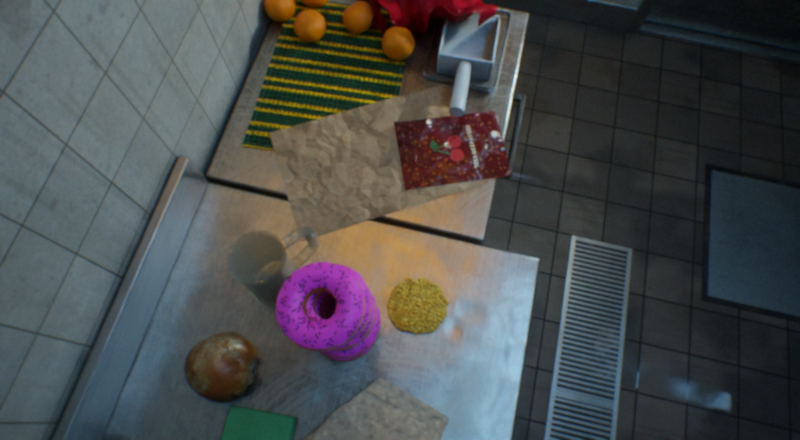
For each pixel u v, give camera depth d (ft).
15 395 1.944
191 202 2.799
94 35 1.927
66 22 1.786
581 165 5.978
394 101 3.141
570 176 5.924
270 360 2.598
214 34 2.777
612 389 5.087
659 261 5.575
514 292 2.745
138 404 2.512
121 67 2.113
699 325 5.332
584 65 6.487
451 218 2.891
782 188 5.908
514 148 3.244
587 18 6.639
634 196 5.848
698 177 5.948
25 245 1.830
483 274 2.778
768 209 5.810
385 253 2.811
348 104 3.135
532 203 5.795
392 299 2.684
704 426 4.980
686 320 5.349
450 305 2.714
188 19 2.505
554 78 6.408
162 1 2.277
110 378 2.411
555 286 5.457
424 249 2.823
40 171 1.822
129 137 2.267
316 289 2.055
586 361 5.180
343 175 2.968
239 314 2.678
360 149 3.019
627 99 6.316
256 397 2.534
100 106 2.044
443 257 2.808
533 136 6.105
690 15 6.479
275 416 2.454
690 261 5.581
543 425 4.961
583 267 5.535
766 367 5.191
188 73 2.614
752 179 5.943
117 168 2.234
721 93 6.373
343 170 2.976
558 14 6.692
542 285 5.458
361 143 3.034
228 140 3.044
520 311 2.709
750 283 5.496
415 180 2.961
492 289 2.749
